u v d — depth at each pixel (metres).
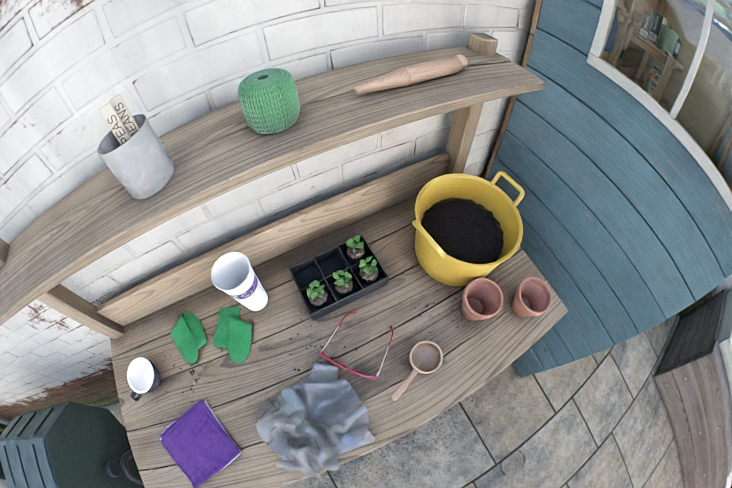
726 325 0.452
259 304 0.659
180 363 0.615
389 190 0.765
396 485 1.023
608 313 0.623
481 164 1.017
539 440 1.020
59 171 0.349
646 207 0.424
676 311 0.360
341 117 0.366
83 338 0.708
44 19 0.158
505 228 0.641
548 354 0.971
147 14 0.263
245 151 0.343
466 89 0.399
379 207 0.807
